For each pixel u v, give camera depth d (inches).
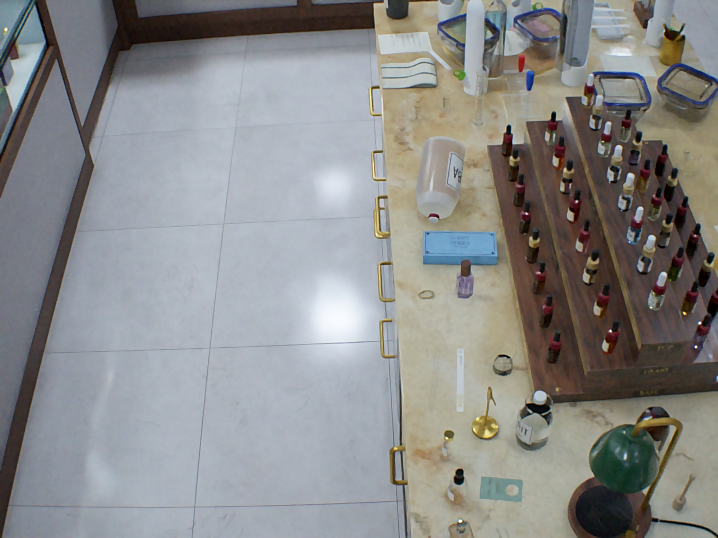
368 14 164.62
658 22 94.96
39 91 117.52
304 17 164.60
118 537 96.52
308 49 163.91
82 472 102.64
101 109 153.87
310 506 98.91
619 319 64.77
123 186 138.81
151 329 118.03
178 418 107.89
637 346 60.93
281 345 115.40
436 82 92.70
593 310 65.49
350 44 164.52
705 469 59.77
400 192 81.23
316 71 158.64
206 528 97.24
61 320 119.66
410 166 83.72
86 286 123.98
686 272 67.74
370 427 106.12
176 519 98.10
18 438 104.65
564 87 91.93
